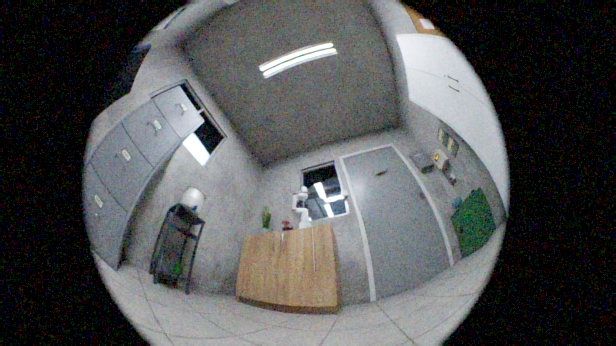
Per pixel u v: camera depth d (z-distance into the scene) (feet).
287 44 3.962
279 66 4.857
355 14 1.817
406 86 3.971
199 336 0.463
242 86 5.682
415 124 4.895
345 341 0.748
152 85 1.876
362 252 3.872
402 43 1.413
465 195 2.159
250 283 3.416
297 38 3.674
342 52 4.108
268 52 4.282
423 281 2.116
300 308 2.596
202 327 0.700
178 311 0.771
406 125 5.874
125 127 0.748
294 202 4.949
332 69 4.980
